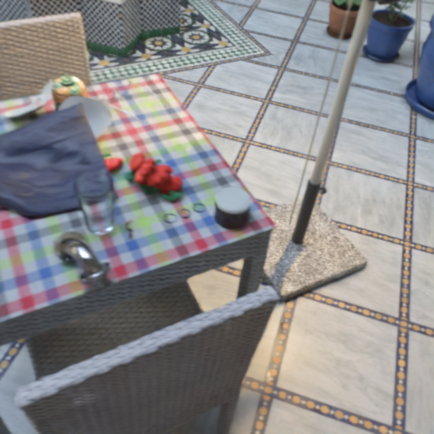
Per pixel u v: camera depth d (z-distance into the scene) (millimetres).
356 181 2463
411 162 2613
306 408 1607
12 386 1584
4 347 1678
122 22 3023
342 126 2807
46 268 1011
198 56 3272
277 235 2086
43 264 1018
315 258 2010
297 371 1698
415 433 1576
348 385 1676
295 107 2913
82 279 932
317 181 1799
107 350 1221
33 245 1052
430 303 1953
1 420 1231
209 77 3087
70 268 1016
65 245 983
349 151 2640
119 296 1052
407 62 3446
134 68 3093
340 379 1690
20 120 1367
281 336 1793
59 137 1250
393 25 3265
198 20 3674
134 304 1321
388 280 2020
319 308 1894
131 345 766
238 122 2755
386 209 2331
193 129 1400
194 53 3297
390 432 1572
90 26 3102
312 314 1872
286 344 1772
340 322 1856
